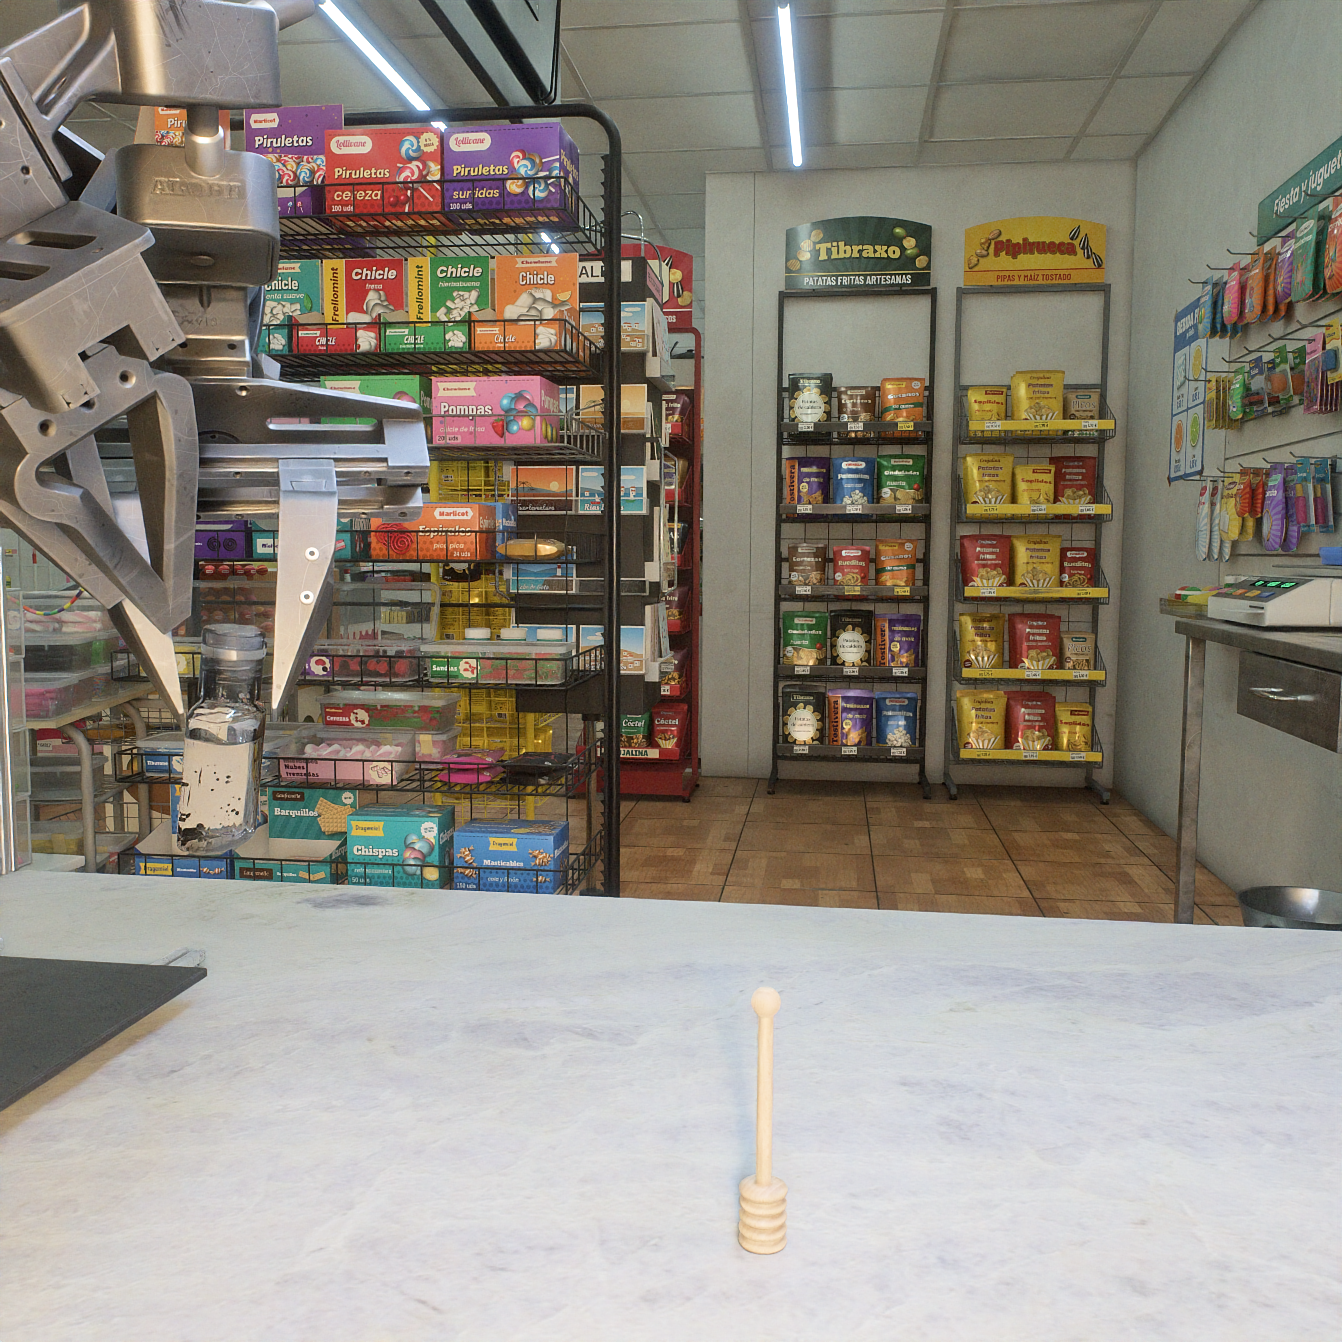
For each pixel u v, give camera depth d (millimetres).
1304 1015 791
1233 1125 638
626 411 2779
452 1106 655
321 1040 742
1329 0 3086
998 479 4982
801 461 5191
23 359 272
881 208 5209
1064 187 5107
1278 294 3116
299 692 3325
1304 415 3154
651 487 2927
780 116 4603
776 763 5430
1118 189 5080
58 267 280
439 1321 472
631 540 2825
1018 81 4234
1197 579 4116
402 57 4035
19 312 267
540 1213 550
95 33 328
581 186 5500
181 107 352
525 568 2845
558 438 2340
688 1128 631
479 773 2322
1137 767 4873
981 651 5185
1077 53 4006
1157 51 3986
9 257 299
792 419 5074
